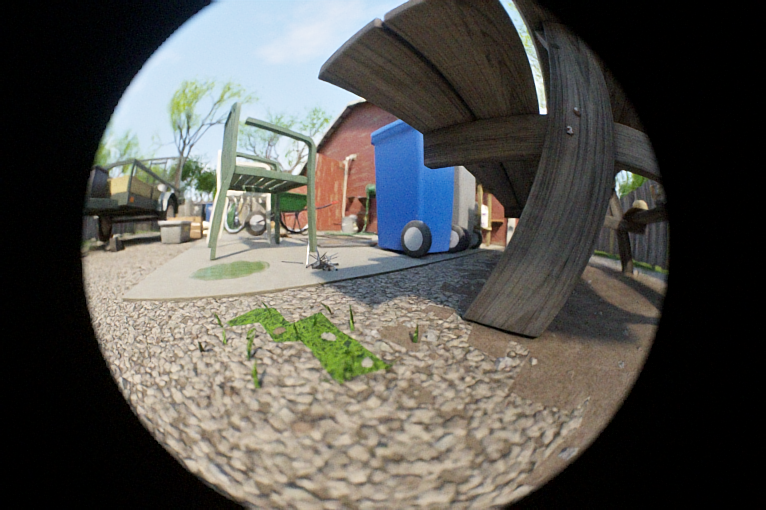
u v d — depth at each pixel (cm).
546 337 18.4
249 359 15.6
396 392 14.1
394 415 11.2
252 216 196.4
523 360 15.4
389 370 17.6
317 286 46.3
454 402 12.0
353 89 23.2
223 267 49.3
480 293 26.9
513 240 22.8
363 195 475.1
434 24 8.3
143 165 51.3
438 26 8.5
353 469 5.5
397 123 98.7
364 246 139.9
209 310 22.8
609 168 8.1
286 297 35.4
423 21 8.2
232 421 6.6
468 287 49.7
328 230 509.5
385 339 24.2
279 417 9.2
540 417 6.0
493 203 244.3
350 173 517.6
